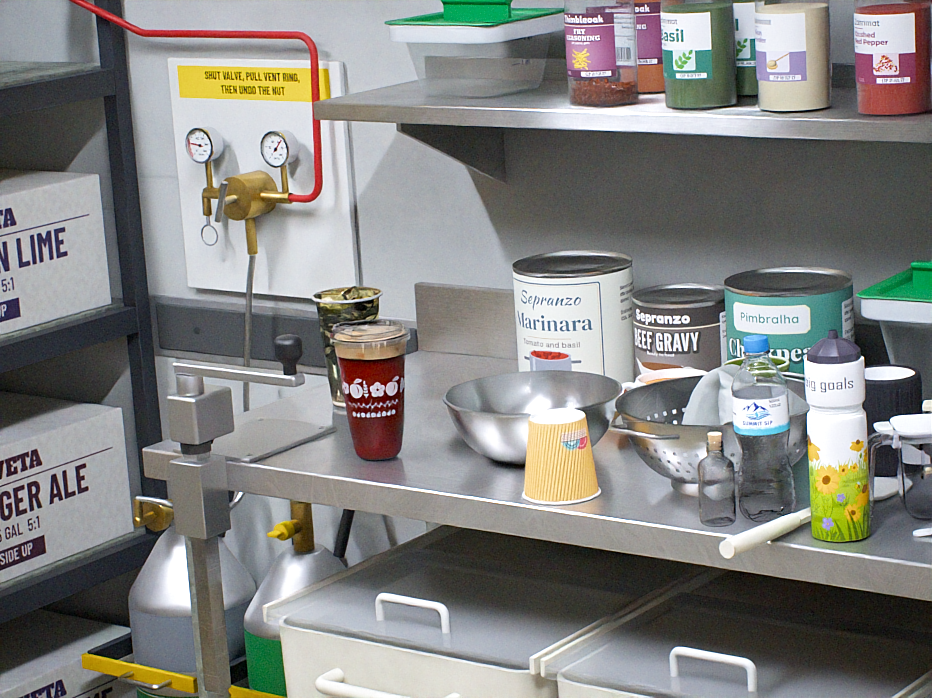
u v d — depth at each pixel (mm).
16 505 3809
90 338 3849
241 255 3793
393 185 3601
